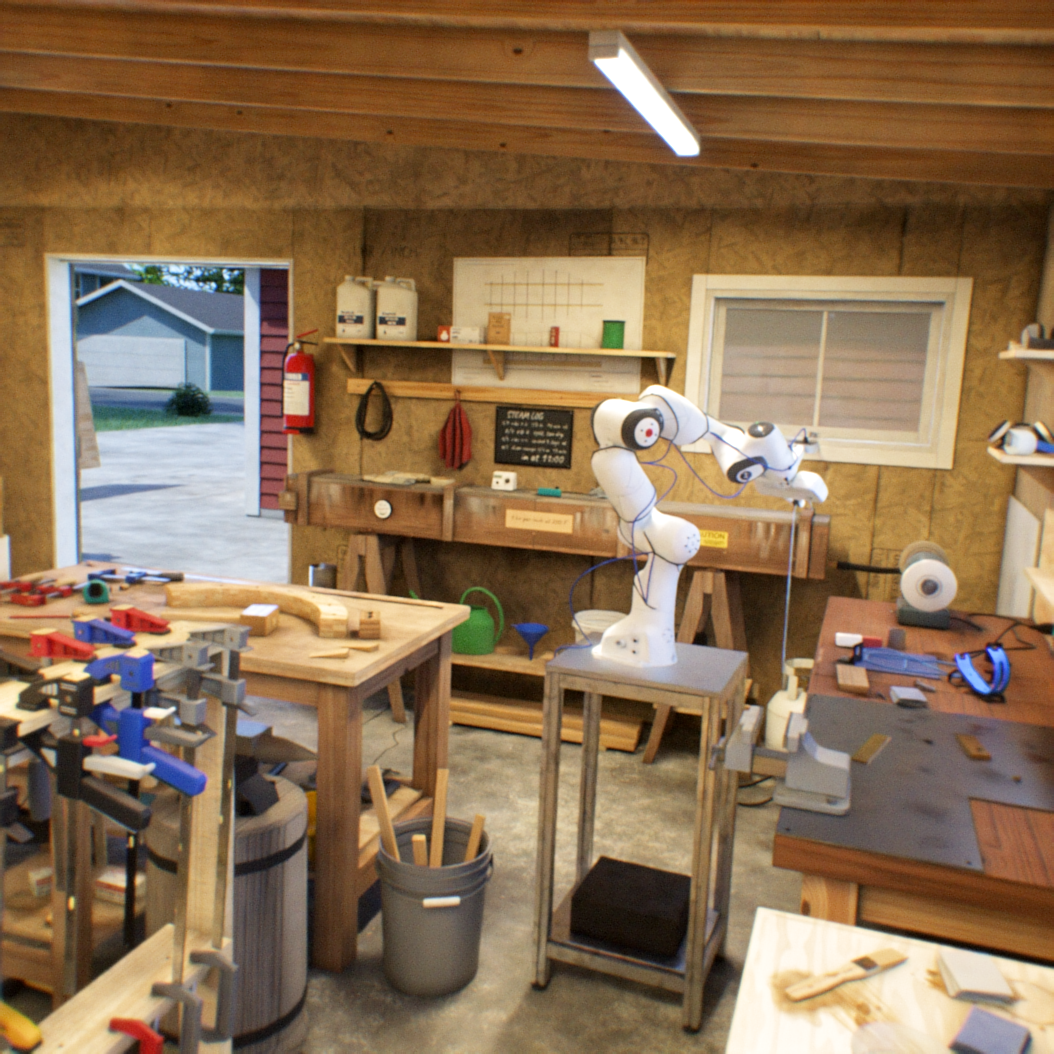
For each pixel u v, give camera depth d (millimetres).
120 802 1398
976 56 2763
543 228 4755
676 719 4862
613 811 3937
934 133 3367
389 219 4986
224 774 1790
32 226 5635
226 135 5200
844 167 4028
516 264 4816
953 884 1678
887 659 2852
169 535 9124
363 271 5064
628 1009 2752
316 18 3296
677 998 2809
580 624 4540
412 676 5272
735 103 3544
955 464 4338
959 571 4388
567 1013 2723
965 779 2031
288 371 5078
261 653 2798
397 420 5111
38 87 4418
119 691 1562
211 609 3237
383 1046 2566
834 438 4570
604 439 2591
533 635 4644
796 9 2321
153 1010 1718
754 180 4441
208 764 1891
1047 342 3008
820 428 4601
